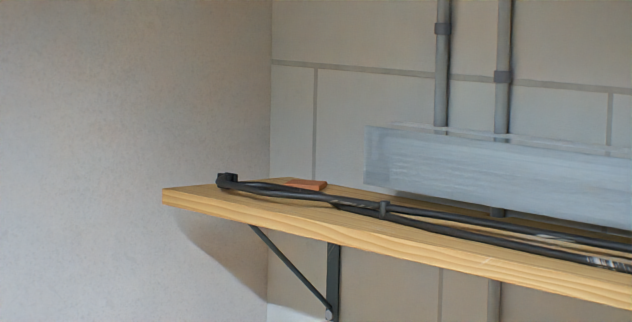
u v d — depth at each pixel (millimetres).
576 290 1315
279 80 1979
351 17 1855
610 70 1538
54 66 1765
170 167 1899
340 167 1891
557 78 1595
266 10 1978
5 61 1720
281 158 1987
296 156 1961
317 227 1597
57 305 1805
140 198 1872
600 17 1543
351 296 1891
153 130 1874
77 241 1815
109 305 1858
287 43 1960
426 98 1758
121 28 1824
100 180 1828
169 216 1906
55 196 1786
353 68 1859
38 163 1765
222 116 1947
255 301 2022
